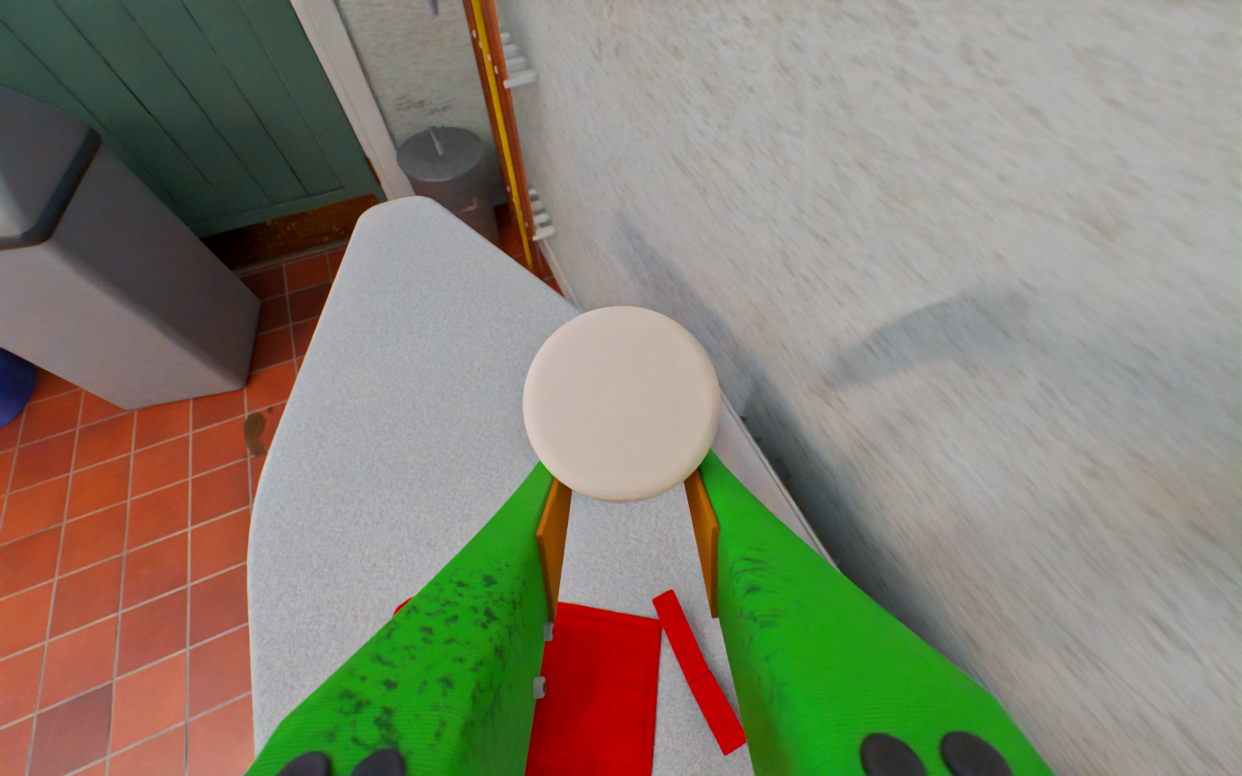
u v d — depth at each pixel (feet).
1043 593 1.131
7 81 3.623
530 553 0.223
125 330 3.755
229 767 3.222
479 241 1.779
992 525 1.197
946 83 0.931
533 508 0.254
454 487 1.290
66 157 3.290
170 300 3.960
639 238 2.746
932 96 0.964
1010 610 1.239
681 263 2.342
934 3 0.901
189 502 4.158
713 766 0.988
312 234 5.538
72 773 3.204
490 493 1.283
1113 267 0.793
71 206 3.254
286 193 5.099
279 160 4.818
